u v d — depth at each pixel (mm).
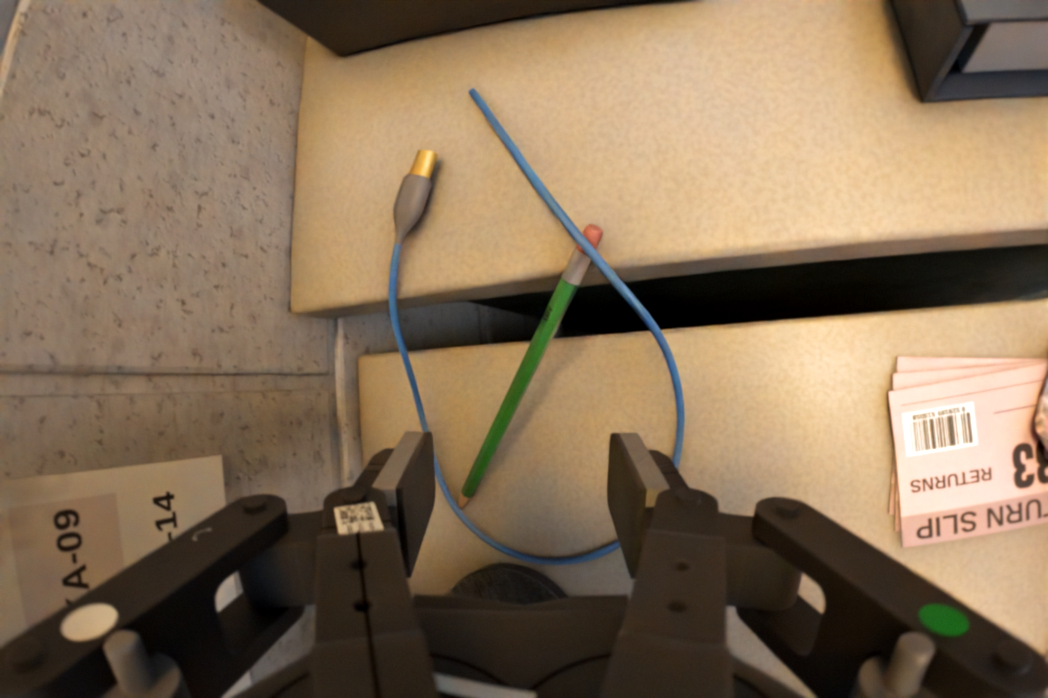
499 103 223
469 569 281
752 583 89
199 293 221
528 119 217
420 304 262
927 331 197
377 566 66
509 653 59
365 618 55
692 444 237
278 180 269
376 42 245
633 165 198
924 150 154
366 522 86
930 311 197
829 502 211
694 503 94
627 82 200
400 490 103
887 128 160
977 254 310
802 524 85
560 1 201
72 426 161
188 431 211
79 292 167
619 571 248
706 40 187
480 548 278
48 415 153
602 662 57
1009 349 181
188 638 64
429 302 257
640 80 197
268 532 84
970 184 148
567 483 261
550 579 262
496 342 508
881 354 205
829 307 613
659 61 195
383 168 247
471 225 225
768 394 225
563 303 205
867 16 161
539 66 216
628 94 199
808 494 215
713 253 186
